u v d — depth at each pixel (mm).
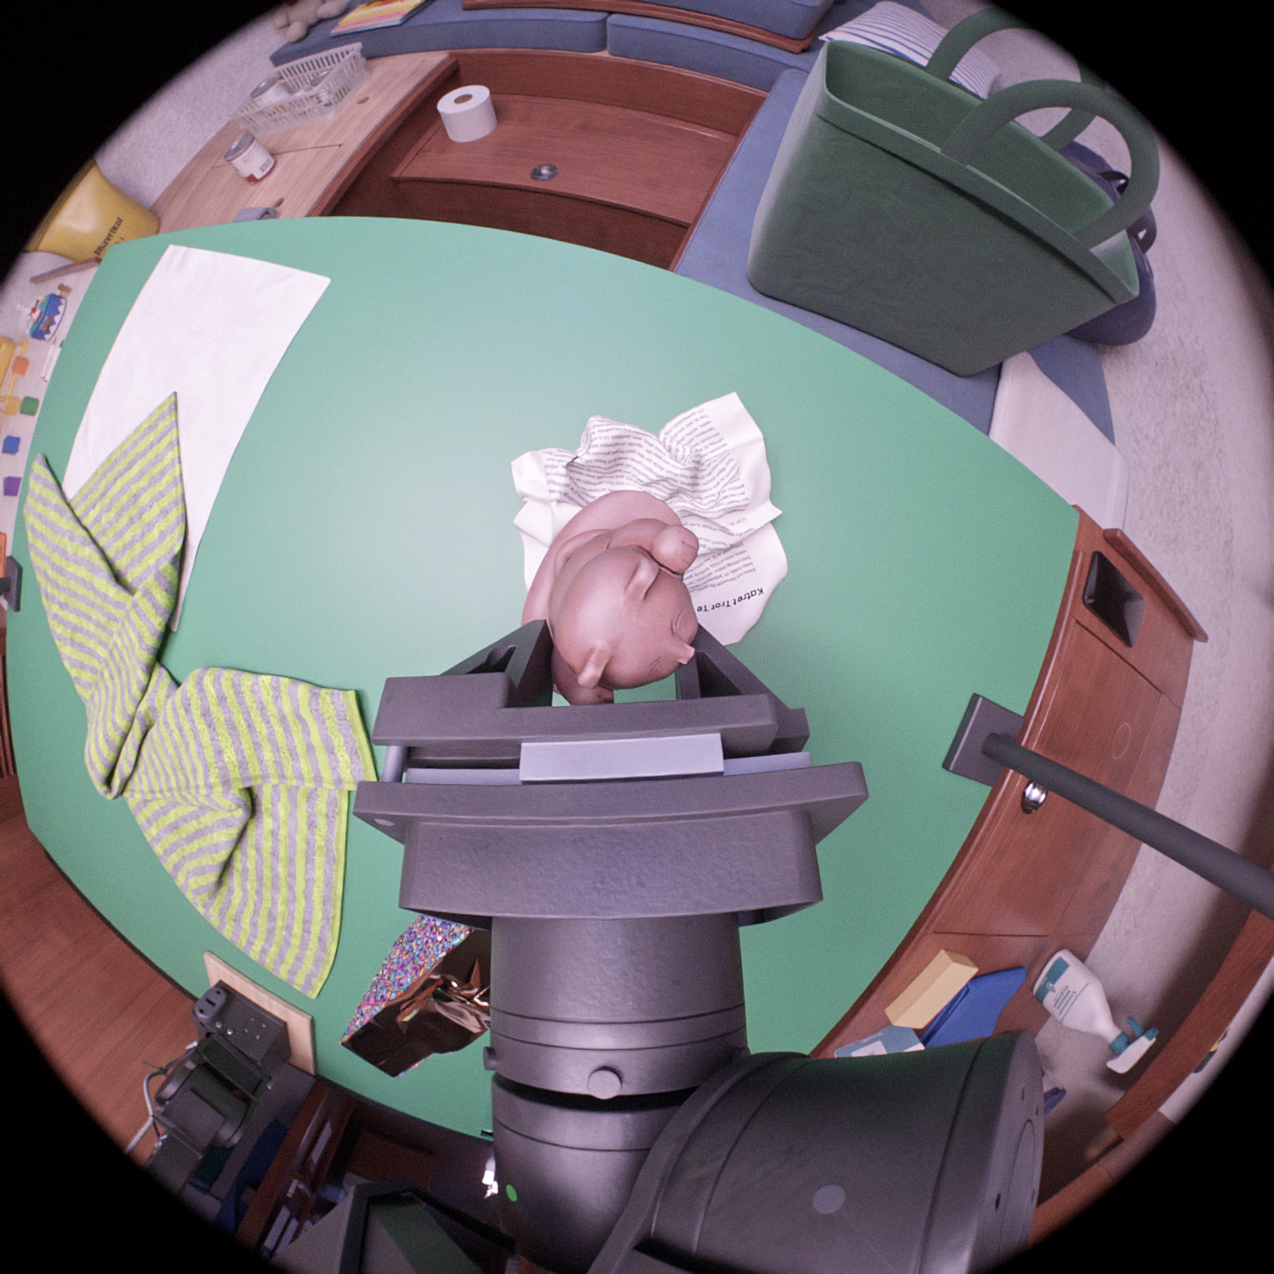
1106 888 483
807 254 368
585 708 99
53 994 199
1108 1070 333
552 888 80
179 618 279
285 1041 316
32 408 337
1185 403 382
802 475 283
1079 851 464
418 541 280
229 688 267
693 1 323
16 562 251
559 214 747
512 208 747
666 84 533
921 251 299
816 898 77
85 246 299
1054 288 251
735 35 391
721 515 257
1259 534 290
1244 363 235
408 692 103
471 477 277
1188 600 444
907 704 303
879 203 261
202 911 309
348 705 279
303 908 308
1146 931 408
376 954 319
